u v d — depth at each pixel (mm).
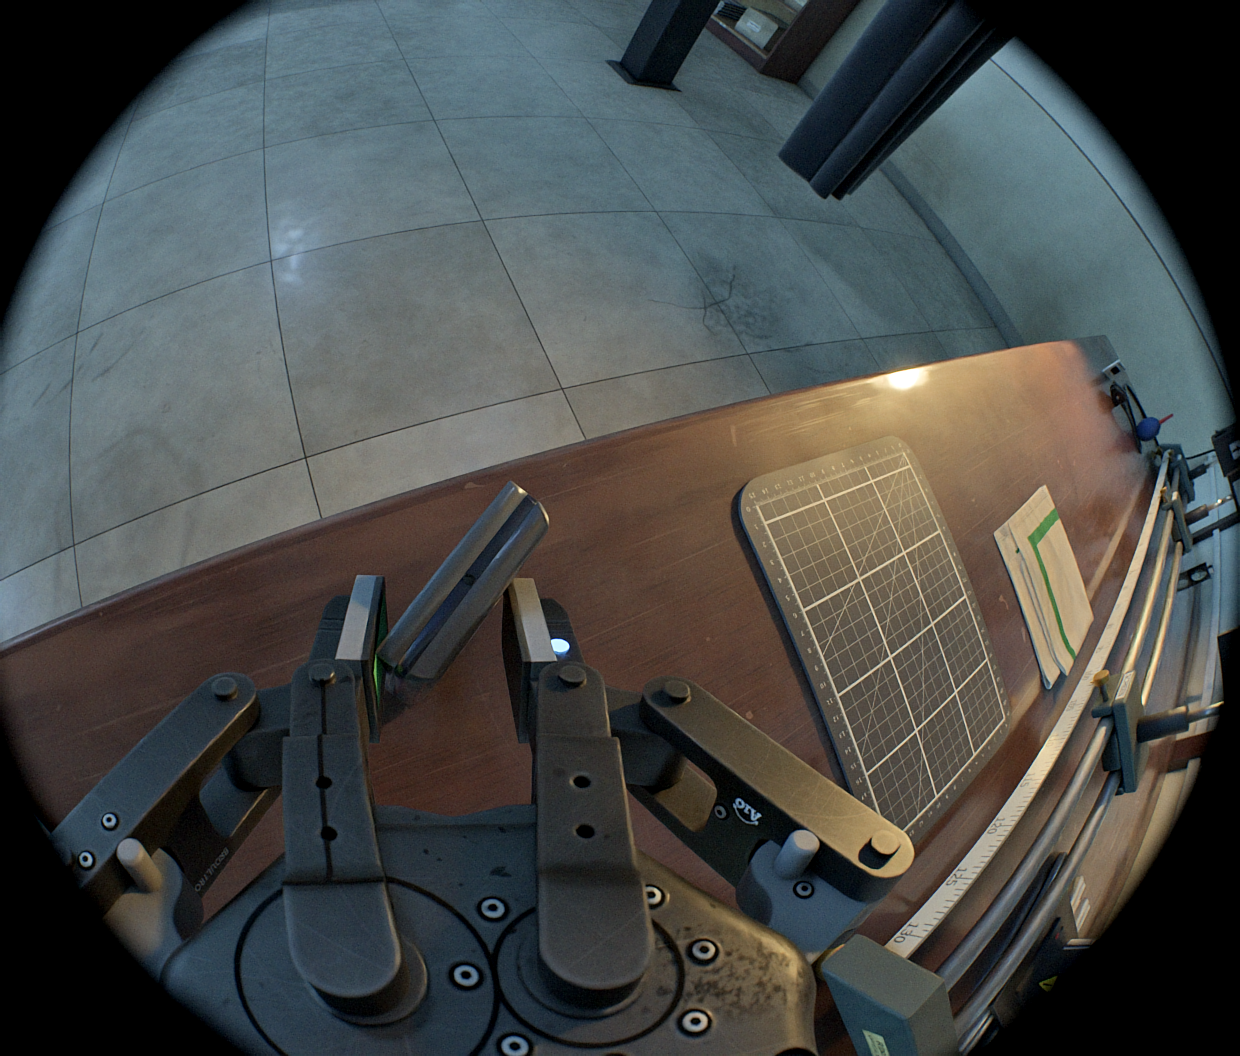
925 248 2478
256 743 81
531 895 61
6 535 709
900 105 1270
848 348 1799
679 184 1811
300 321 1147
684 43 1884
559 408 1305
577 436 1297
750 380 1556
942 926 257
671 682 104
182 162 1150
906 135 1506
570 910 52
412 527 236
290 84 1407
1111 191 1529
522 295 1383
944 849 276
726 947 55
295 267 1185
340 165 1341
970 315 2393
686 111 2096
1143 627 369
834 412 354
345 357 1160
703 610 271
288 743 69
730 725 96
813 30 2373
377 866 55
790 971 52
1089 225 1748
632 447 288
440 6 1932
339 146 1366
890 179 2707
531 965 50
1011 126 1850
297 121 1351
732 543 290
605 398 1359
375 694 108
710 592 276
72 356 883
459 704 219
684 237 1693
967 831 287
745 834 84
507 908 58
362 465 1100
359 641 105
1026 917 284
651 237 1636
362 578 127
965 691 318
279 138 1303
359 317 1204
